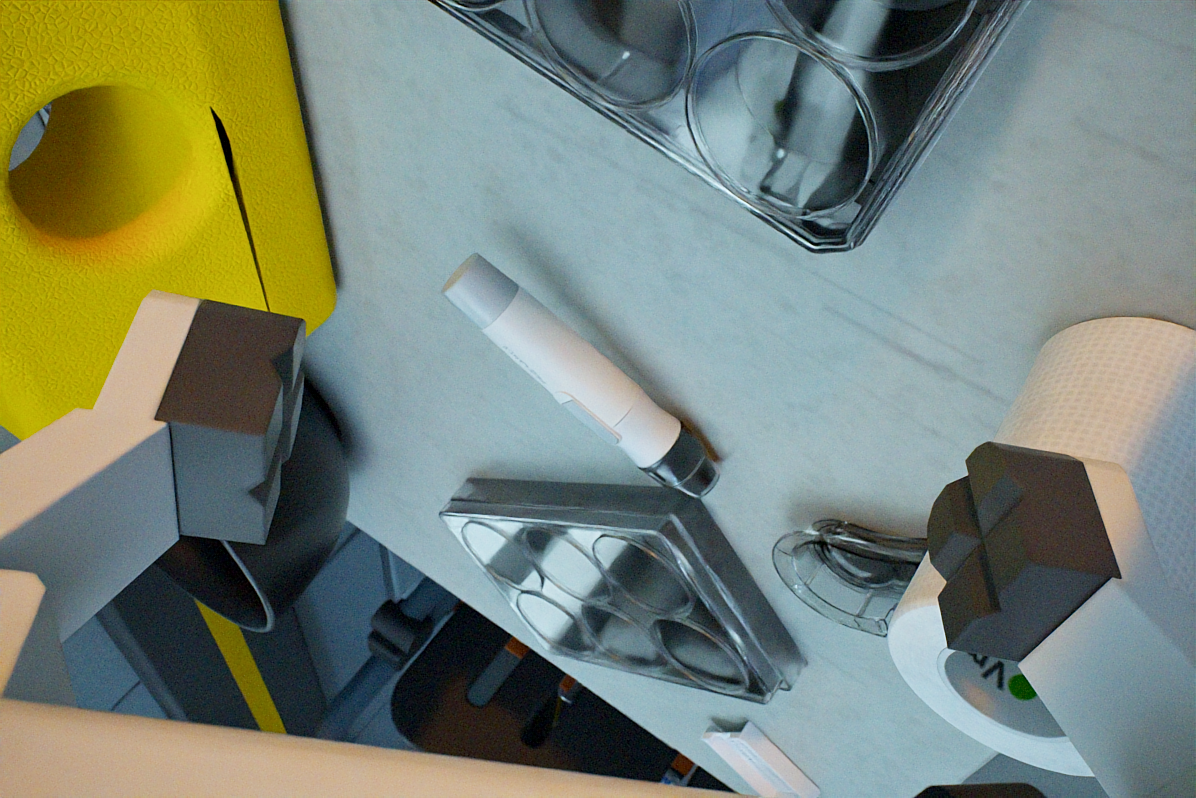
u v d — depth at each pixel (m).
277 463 0.108
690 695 0.461
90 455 0.090
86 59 0.260
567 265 0.307
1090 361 0.204
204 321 0.103
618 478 0.372
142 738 0.069
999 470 0.115
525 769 0.074
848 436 0.285
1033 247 0.214
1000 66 0.192
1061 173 0.199
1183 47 0.173
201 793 0.067
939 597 0.123
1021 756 0.194
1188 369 0.198
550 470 0.397
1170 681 0.103
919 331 0.246
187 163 0.305
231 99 0.292
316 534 0.449
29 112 0.263
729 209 0.255
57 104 0.324
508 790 0.072
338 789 0.069
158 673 0.778
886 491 0.291
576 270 0.306
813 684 0.389
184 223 0.314
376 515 0.538
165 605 0.736
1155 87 0.179
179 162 0.306
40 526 0.087
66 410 0.337
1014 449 0.117
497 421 0.395
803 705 0.405
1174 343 0.201
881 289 0.244
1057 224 0.207
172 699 0.819
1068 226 0.206
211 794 0.067
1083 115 0.190
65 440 0.091
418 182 0.322
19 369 0.316
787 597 0.359
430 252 0.344
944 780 0.381
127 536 0.099
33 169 0.326
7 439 0.529
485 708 0.885
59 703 0.090
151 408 0.095
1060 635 0.113
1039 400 0.204
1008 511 0.115
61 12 0.249
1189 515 0.181
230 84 0.289
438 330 0.375
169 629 0.758
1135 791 0.110
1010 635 0.116
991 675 0.196
